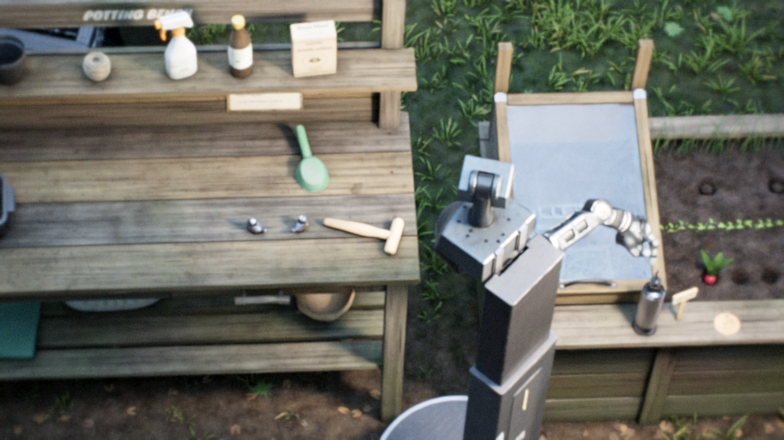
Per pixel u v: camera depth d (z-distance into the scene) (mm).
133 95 5247
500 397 4925
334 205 5483
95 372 5754
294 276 5338
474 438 5183
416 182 6607
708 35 7030
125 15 5234
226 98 5532
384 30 5294
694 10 7067
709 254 5800
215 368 5772
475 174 4530
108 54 5354
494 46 6972
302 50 5198
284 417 6056
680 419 6095
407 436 5747
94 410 6055
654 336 5560
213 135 5618
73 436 6000
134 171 5534
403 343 5682
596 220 5187
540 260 4684
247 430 6028
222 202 5479
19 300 5405
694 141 6046
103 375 5759
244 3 5220
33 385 6103
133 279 5319
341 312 5800
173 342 5831
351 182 5532
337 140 5619
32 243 5380
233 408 6072
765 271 5782
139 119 5595
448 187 6597
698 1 7109
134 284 5309
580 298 5591
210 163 5558
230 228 5427
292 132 5632
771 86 6897
